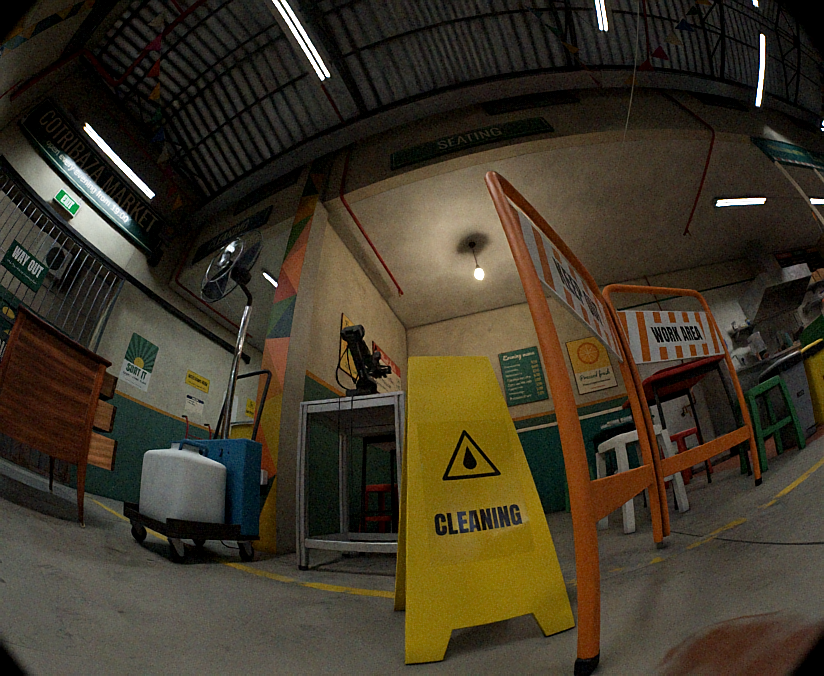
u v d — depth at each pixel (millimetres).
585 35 2179
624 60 2284
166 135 3158
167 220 3328
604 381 3400
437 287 3911
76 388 817
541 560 447
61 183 1669
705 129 1646
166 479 894
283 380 1788
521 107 2456
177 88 2582
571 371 3623
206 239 3476
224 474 1121
